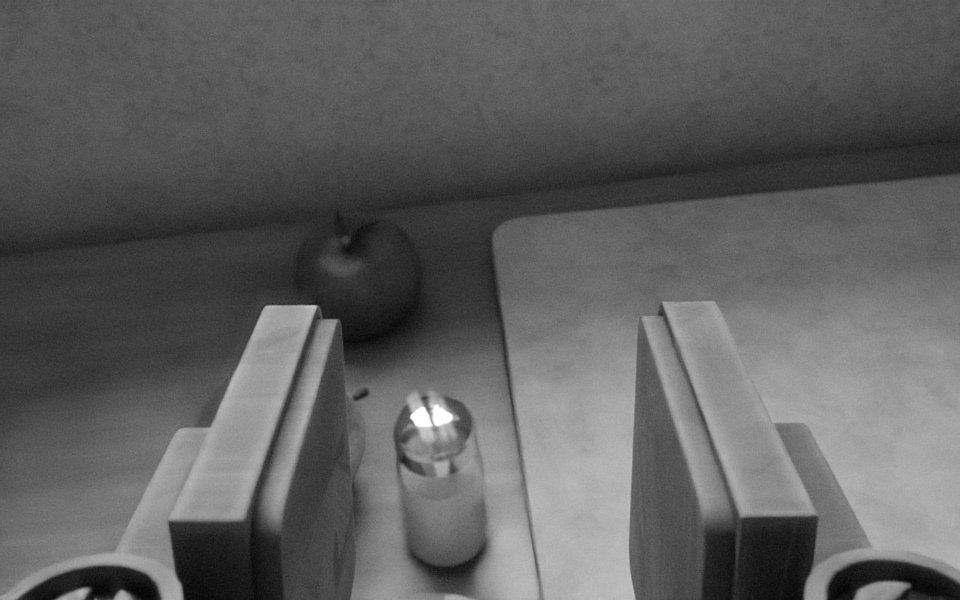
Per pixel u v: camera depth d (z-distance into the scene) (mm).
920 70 698
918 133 733
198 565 78
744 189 679
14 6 599
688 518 86
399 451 464
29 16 604
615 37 656
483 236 663
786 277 611
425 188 717
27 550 531
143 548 88
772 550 77
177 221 712
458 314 621
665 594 97
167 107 653
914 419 542
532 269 626
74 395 596
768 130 717
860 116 718
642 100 689
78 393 597
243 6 615
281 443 89
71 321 633
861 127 724
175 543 78
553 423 552
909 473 521
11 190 681
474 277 640
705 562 79
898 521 504
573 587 490
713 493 82
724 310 597
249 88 651
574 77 672
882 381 559
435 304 627
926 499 511
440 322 617
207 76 642
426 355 601
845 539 88
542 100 681
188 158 680
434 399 468
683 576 88
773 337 582
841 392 555
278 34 629
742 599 79
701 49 669
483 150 702
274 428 89
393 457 557
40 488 555
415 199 722
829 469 97
